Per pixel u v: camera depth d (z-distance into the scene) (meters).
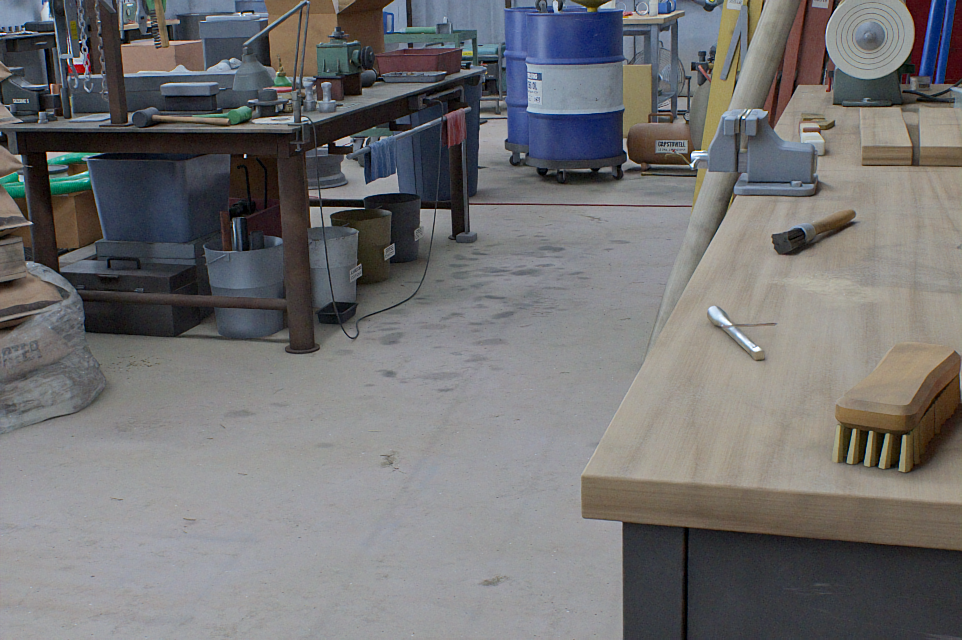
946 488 0.996
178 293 4.952
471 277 5.734
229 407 4.139
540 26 7.819
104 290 4.983
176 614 2.822
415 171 7.548
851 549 1.020
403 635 2.704
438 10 13.275
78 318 5.051
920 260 1.720
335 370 4.482
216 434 3.903
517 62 8.554
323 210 7.405
